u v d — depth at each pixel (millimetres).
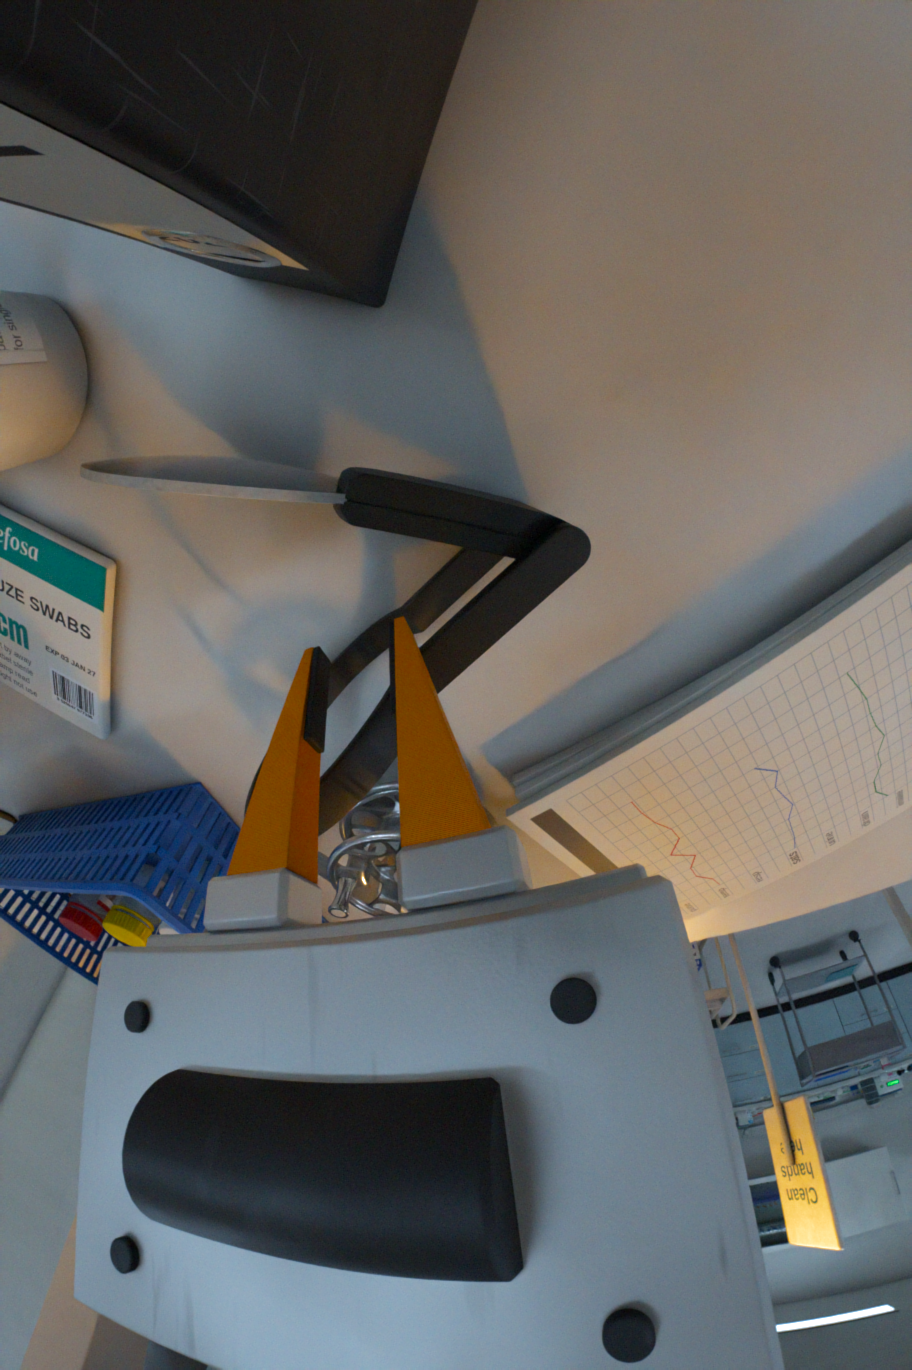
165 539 182
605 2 59
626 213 102
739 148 81
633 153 89
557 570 118
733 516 158
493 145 93
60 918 319
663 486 155
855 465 137
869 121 63
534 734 230
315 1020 59
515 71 76
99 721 241
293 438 156
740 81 67
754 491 151
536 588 120
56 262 109
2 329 94
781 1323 1361
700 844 246
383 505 112
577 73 75
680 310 118
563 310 124
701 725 196
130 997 68
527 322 128
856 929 2437
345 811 125
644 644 195
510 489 163
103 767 282
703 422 139
